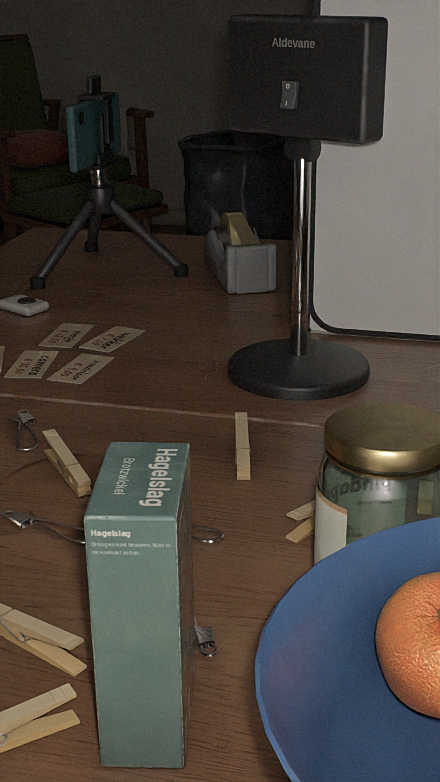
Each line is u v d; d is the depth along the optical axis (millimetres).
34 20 4546
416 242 990
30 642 564
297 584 434
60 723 507
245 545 667
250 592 617
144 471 468
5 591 621
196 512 708
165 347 1016
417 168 964
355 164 977
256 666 384
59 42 4554
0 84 4240
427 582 440
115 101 1255
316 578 444
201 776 477
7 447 808
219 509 711
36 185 3814
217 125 4510
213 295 1175
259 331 1057
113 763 481
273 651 400
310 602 438
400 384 919
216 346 1017
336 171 984
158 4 4381
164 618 448
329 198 996
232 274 1165
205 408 875
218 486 743
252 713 517
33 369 962
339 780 408
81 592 619
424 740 459
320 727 416
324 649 437
